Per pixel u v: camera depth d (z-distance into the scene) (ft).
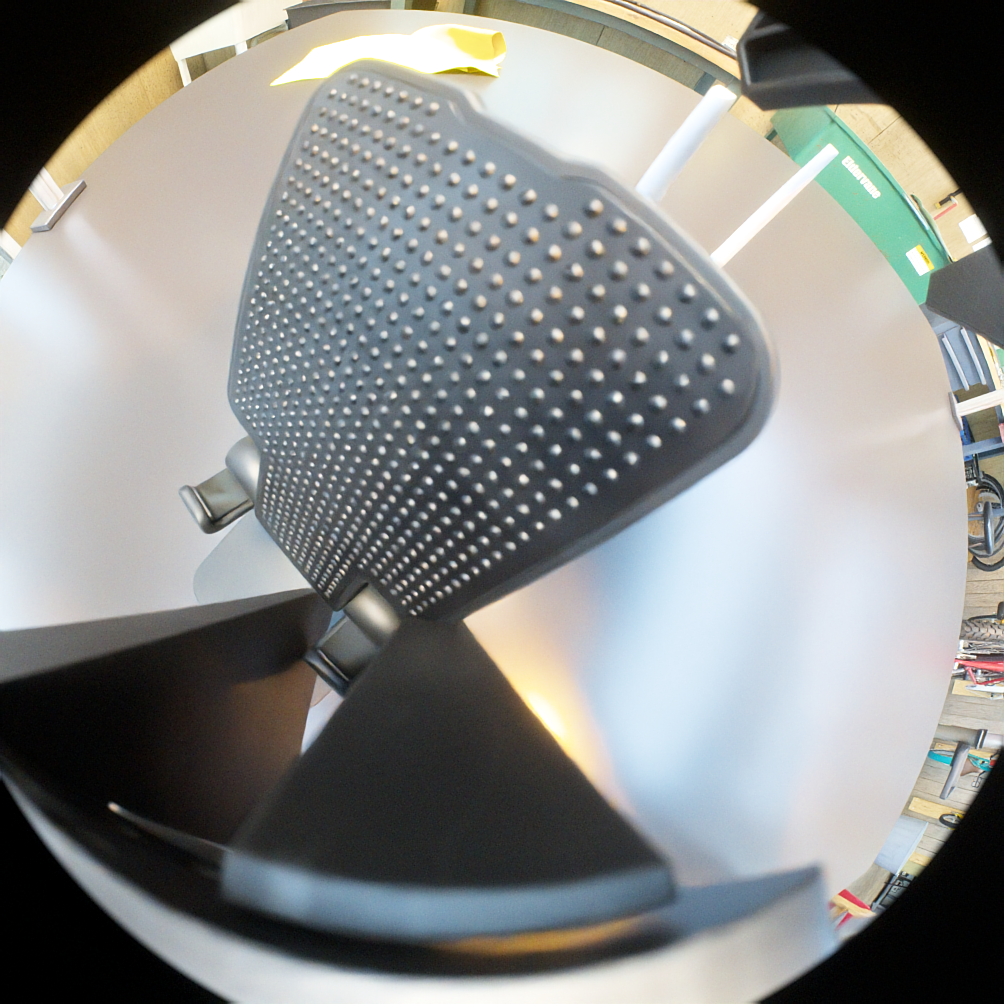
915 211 1.227
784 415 0.632
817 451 0.646
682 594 0.535
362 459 0.177
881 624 0.661
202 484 0.273
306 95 0.542
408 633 0.184
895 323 0.962
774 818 0.532
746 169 0.830
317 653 0.260
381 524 0.196
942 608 0.818
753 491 0.587
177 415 0.428
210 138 0.477
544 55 0.756
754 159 0.882
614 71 0.822
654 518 0.540
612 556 0.520
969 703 3.812
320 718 0.422
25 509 0.331
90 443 0.386
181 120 0.463
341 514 0.213
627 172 0.657
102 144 1.760
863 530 0.665
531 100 0.658
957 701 4.366
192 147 0.465
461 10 2.094
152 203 0.436
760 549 0.577
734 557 0.562
